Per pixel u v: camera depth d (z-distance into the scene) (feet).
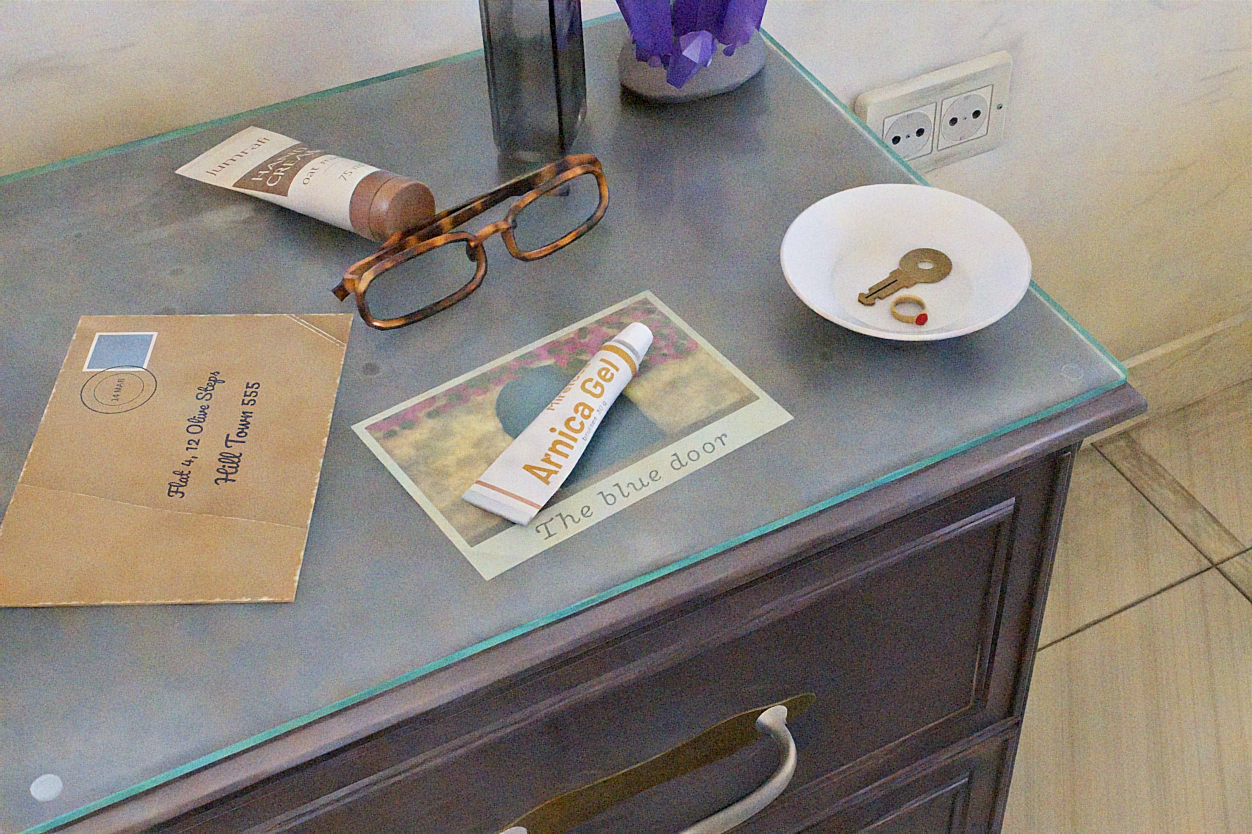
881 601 2.569
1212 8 4.163
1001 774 3.134
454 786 2.295
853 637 2.590
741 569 2.231
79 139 2.849
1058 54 3.976
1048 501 2.643
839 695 2.673
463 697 2.087
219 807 2.062
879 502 2.316
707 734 2.536
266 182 2.606
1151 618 4.576
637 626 2.182
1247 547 4.776
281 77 2.973
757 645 2.467
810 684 2.608
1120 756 4.255
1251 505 4.888
